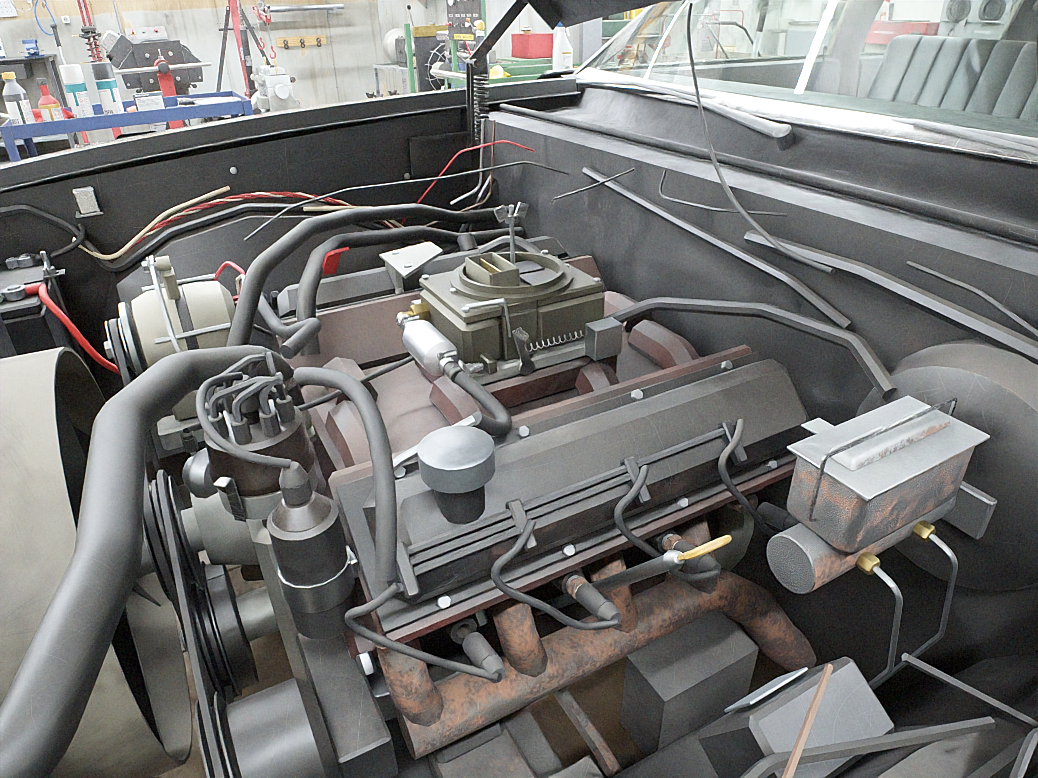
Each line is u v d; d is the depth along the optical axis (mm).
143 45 3549
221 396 588
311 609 568
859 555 510
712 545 498
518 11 1386
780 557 517
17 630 509
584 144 1115
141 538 487
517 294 779
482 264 839
